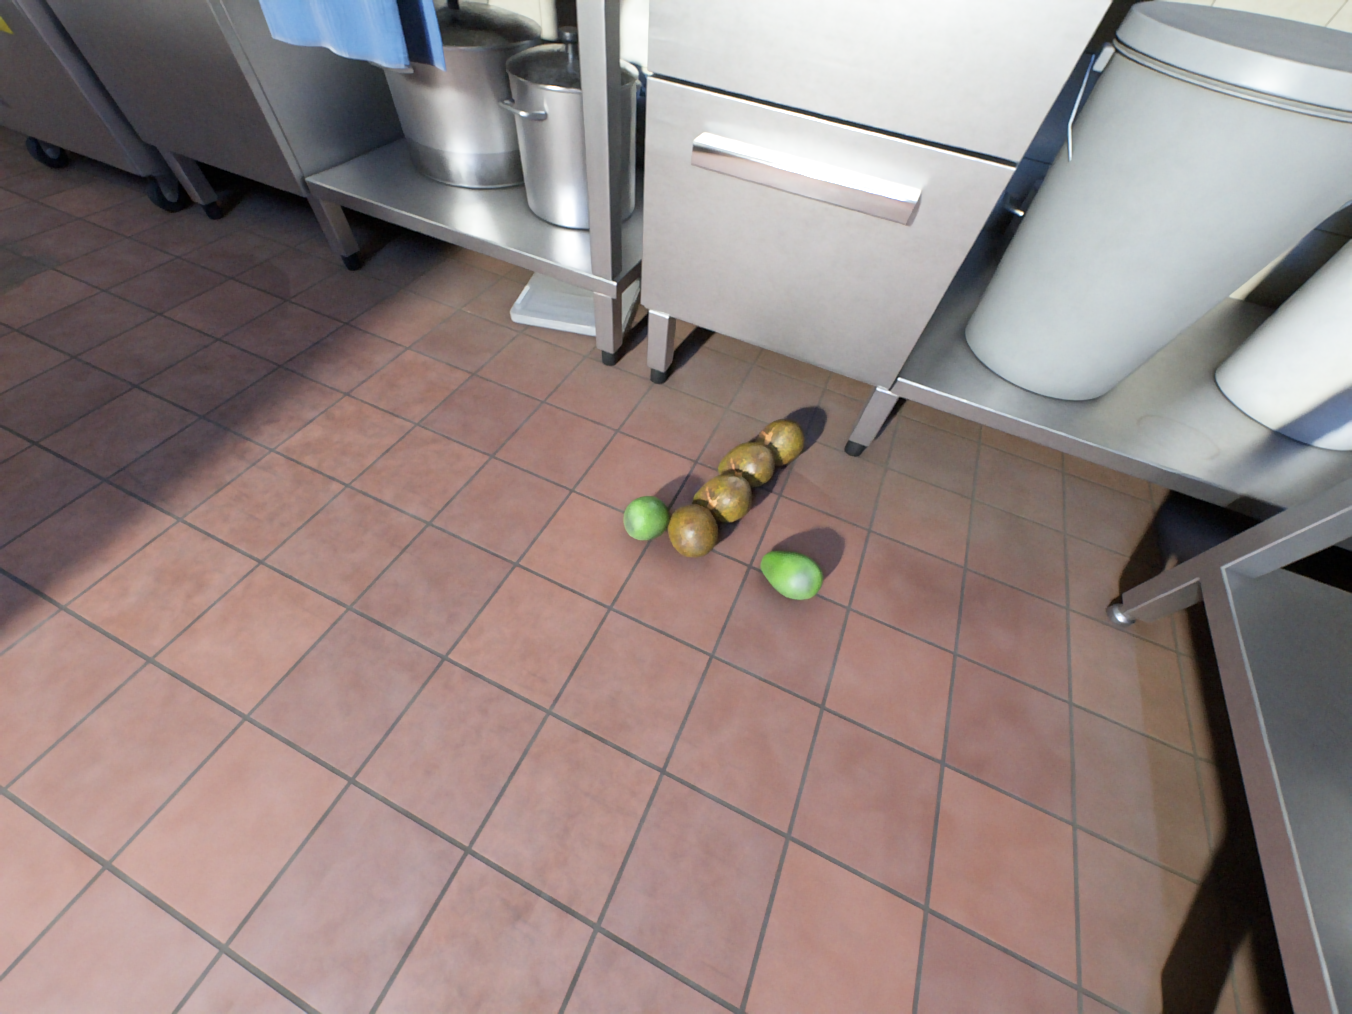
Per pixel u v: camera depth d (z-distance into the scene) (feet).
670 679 2.027
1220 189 1.584
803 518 2.561
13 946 1.428
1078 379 2.249
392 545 2.274
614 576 2.277
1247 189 1.559
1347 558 2.715
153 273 3.288
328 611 2.071
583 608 2.174
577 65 2.423
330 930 1.504
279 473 2.451
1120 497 2.839
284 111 2.787
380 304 3.299
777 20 1.577
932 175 1.704
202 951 1.454
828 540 2.494
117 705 1.805
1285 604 1.821
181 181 3.515
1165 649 2.297
